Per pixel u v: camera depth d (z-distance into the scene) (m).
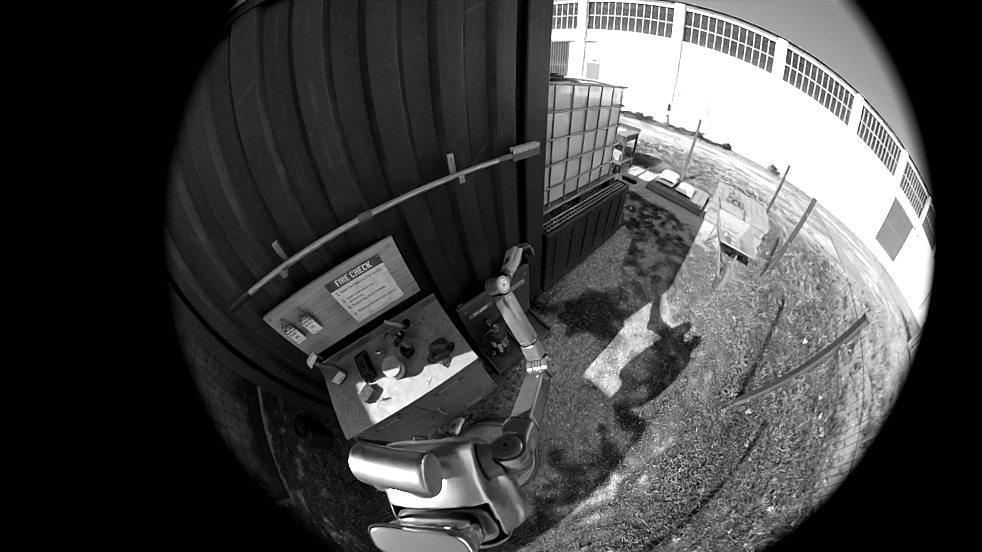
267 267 0.396
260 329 0.362
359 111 0.540
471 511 0.237
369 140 0.628
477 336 1.631
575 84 1.318
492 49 0.743
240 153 0.199
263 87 0.178
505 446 0.446
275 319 0.415
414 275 1.098
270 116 0.260
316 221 0.577
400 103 0.615
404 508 0.200
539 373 0.814
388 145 0.667
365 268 0.750
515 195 1.326
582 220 2.132
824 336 1.302
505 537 0.189
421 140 0.796
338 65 0.381
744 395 1.136
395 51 0.483
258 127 0.224
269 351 0.419
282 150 0.359
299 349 0.573
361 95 0.513
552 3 0.727
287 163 0.395
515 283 1.642
